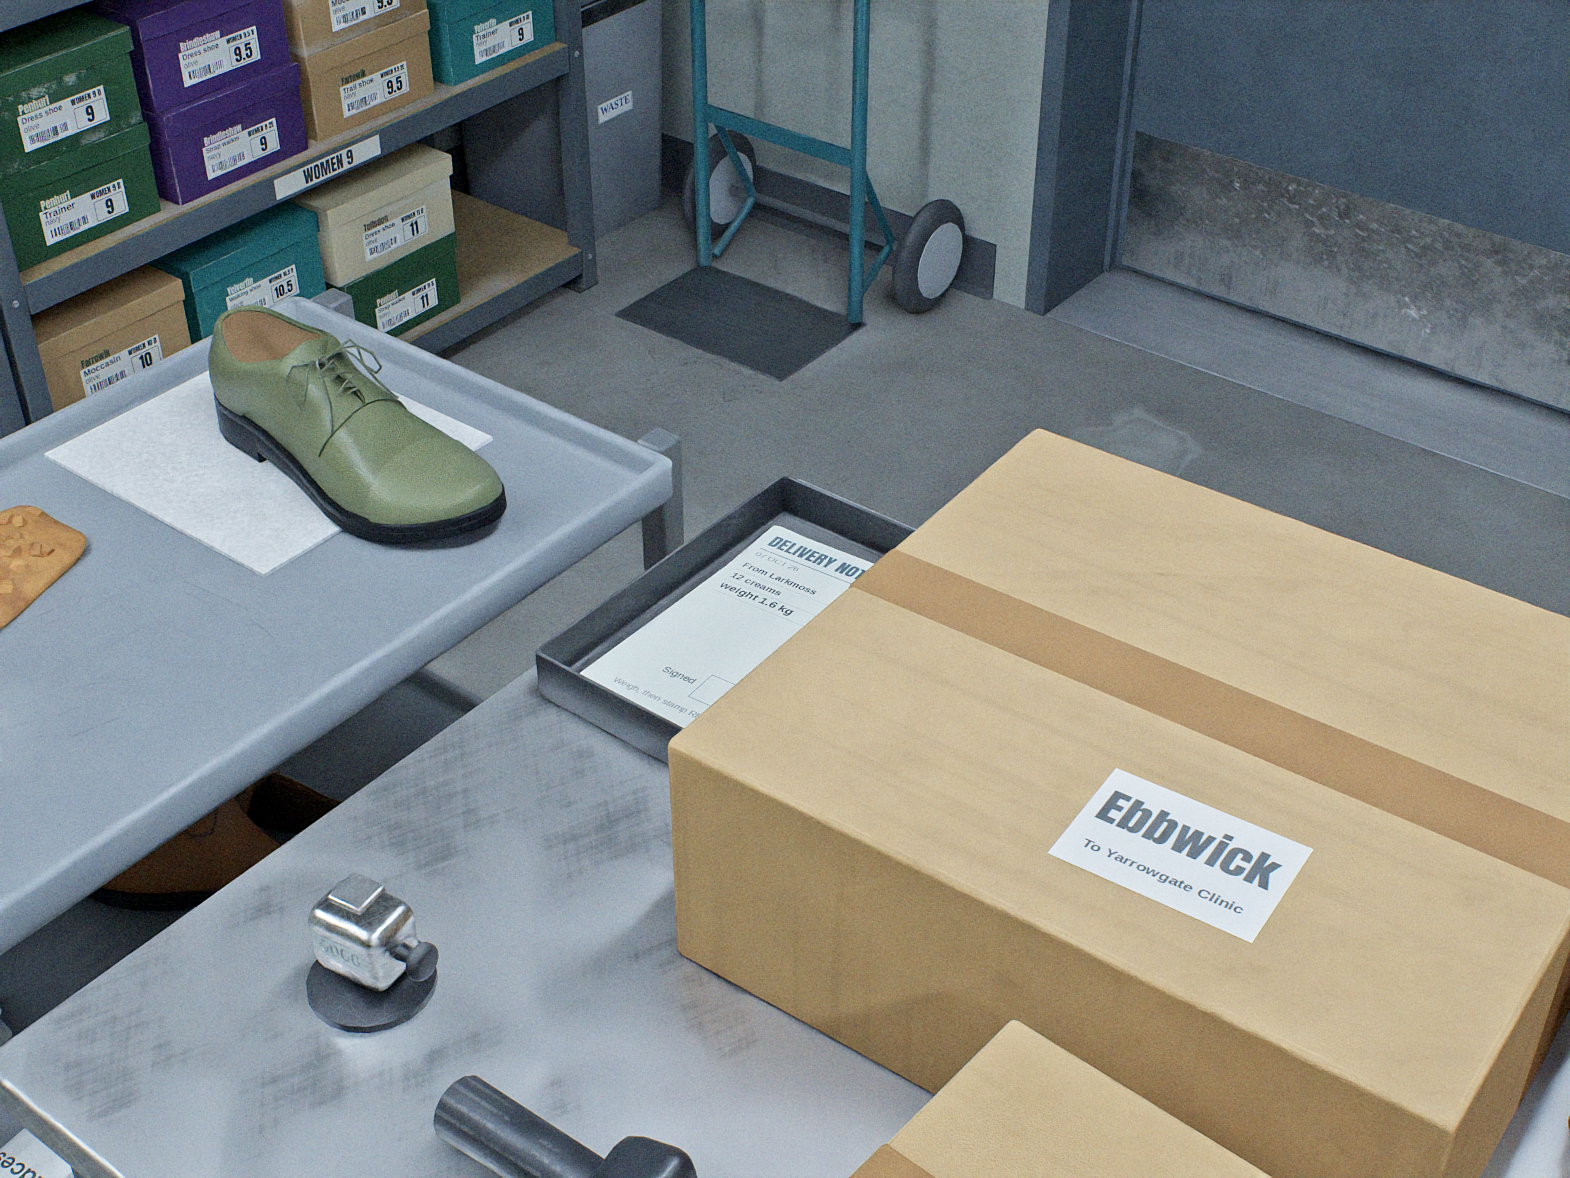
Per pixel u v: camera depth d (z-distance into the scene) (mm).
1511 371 3180
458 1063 1015
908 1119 987
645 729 1191
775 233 3689
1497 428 3139
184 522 1448
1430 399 3209
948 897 914
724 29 3581
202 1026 1035
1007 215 3386
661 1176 879
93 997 1051
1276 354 3324
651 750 1198
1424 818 939
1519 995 853
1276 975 862
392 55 2996
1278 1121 855
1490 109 3000
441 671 2667
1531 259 3071
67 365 2726
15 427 2668
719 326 3401
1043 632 1053
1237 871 912
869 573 1095
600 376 3279
